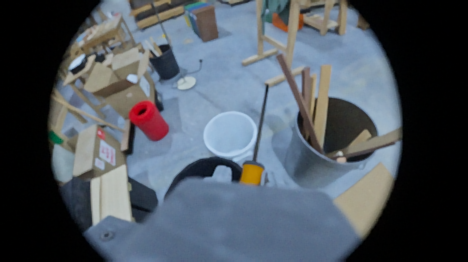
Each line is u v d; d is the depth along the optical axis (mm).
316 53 2137
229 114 1082
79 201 715
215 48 2666
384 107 1412
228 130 1214
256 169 120
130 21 4276
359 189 299
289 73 761
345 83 1698
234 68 2201
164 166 1443
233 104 1777
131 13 3770
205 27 2668
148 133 1523
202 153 1461
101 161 1151
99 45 4022
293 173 1095
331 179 864
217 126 1128
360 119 844
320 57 2065
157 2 3865
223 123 1141
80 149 1138
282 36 2582
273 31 2750
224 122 1137
